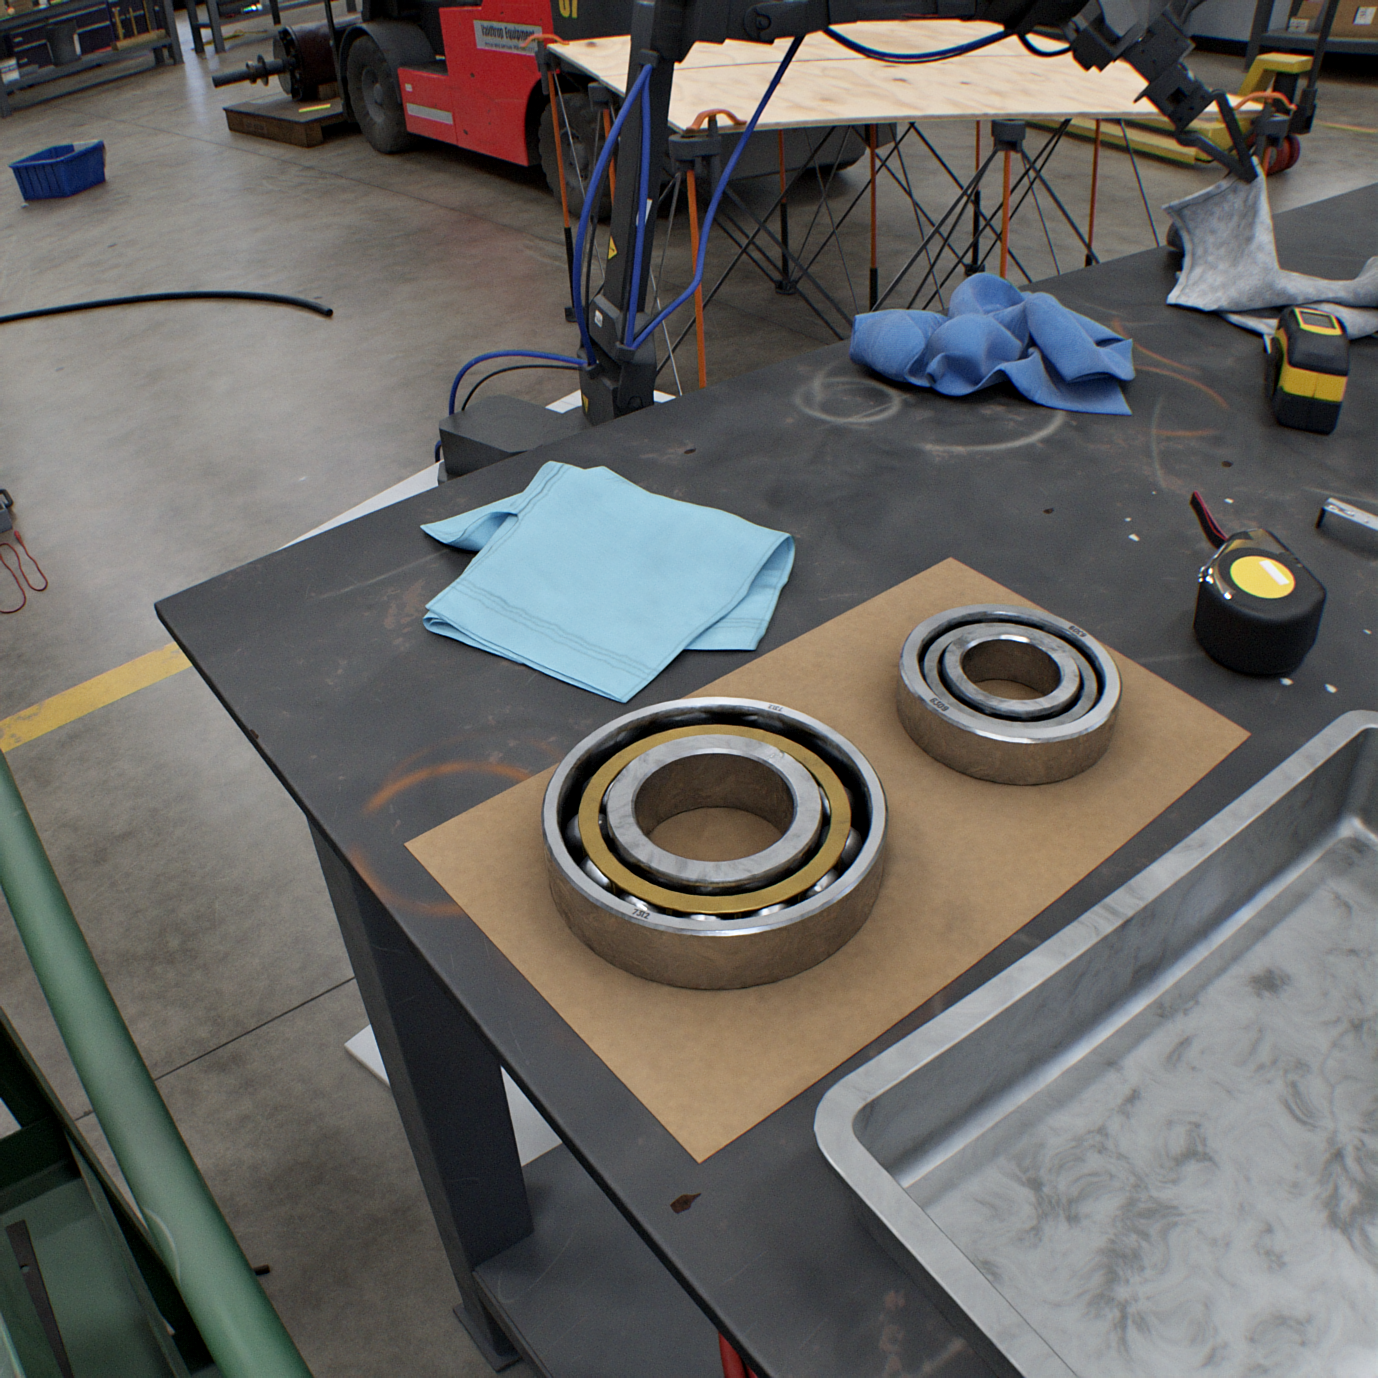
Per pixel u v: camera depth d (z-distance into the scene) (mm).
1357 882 423
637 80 767
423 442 2781
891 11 779
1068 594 593
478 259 3775
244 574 697
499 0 3722
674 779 495
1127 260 966
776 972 434
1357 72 5724
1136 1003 400
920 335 752
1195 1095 370
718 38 748
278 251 4163
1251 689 522
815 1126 337
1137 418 732
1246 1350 301
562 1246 1068
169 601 687
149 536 2620
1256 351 806
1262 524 626
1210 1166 349
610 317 901
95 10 10453
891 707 542
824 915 424
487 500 726
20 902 502
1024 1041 375
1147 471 679
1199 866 388
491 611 621
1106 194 3945
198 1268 366
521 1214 1051
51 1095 788
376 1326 1250
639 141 792
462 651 613
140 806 1940
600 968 454
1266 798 403
